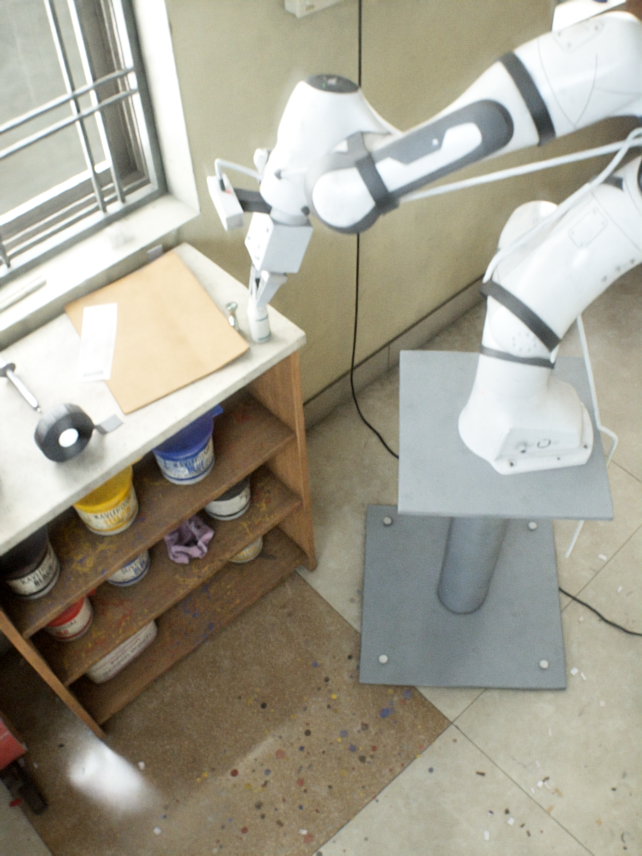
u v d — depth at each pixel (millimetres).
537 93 797
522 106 809
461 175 1933
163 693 1705
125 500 1295
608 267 948
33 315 1296
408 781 1567
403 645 1735
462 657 1711
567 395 1256
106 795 1571
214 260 1521
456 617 1769
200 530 1550
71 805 1559
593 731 1604
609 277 965
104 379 1218
